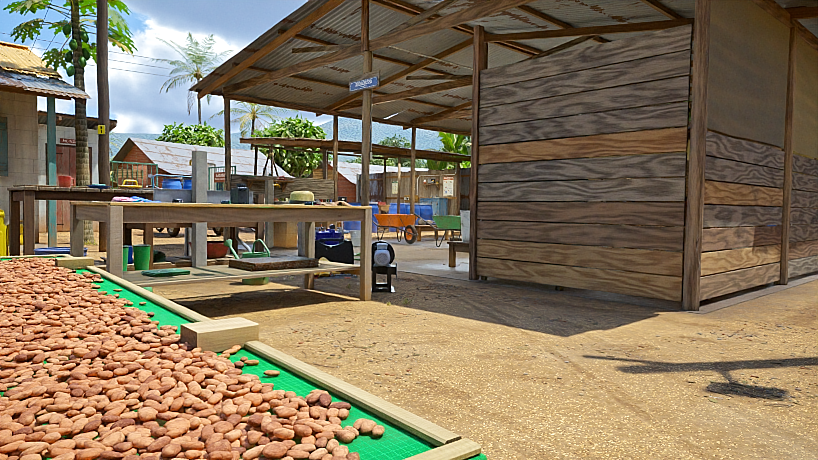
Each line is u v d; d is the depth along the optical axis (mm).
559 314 3701
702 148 3877
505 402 2007
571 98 4617
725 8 4213
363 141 6538
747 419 1906
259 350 905
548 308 3917
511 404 1988
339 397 717
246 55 8001
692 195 3908
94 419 607
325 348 2722
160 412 632
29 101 9261
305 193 4250
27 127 9252
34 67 9642
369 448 568
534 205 4883
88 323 1067
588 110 4507
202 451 539
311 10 6856
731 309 4030
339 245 5634
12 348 884
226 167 9191
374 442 582
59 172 12873
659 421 1863
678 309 3959
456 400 2018
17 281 1614
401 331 3116
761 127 4913
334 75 9138
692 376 2378
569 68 4628
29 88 7958
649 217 4162
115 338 948
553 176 4745
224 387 703
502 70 5122
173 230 11617
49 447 538
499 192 5158
